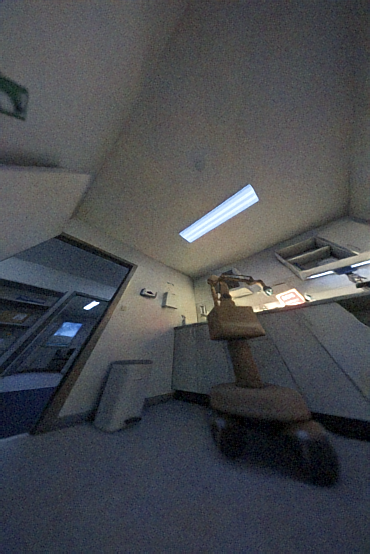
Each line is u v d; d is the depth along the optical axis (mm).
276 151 1300
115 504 373
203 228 1982
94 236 1913
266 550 281
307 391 801
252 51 873
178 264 2856
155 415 948
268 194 1644
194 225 1941
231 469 484
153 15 668
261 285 1407
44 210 945
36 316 2304
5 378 2961
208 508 360
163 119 1117
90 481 444
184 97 1024
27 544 295
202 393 1150
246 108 1073
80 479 452
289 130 1180
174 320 2008
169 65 911
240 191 1567
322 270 1506
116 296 1561
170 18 744
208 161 1360
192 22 795
